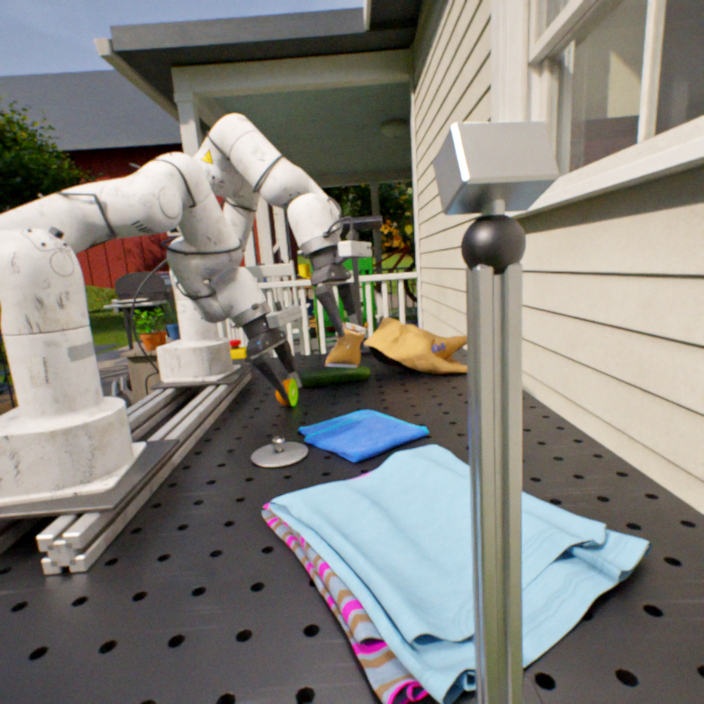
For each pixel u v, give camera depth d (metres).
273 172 0.802
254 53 3.008
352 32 2.837
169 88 3.471
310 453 0.656
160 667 0.317
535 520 0.400
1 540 0.468
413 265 6.715
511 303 0.194
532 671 0.294
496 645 0.228
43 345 0.473
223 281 0.818
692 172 0.679
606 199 0.902
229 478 0.595
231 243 0.766
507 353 0.199
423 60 2.714
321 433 0.705
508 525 0.215
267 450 0.661
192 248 0.744
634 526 0.441
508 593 0.223
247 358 1.281
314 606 0.361
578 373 1.045
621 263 0.844
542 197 1.057
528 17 1.316
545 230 1.177
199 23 2.834
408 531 0.419
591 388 0.988
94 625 0.361
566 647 0.310
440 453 0.562
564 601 0.340
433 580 0.361
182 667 0.316
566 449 0.611
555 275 1.133
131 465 0.546
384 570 0.354
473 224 0.194
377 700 0.282
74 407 0.496
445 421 0.746
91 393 0.512
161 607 0.374
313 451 0.662
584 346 1.003
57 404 0.486
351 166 6.529
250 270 3.581
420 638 0.311
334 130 4.755
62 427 0.473
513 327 0.196
